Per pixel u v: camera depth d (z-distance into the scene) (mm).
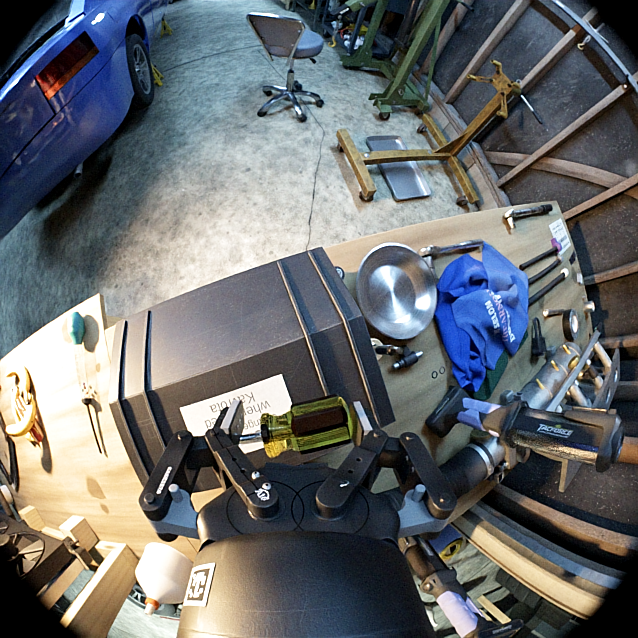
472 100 1224
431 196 1522
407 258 416
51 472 270
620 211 528
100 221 1106
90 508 290
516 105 916
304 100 1472
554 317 523
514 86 635
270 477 94
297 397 224
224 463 92
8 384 261
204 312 253
